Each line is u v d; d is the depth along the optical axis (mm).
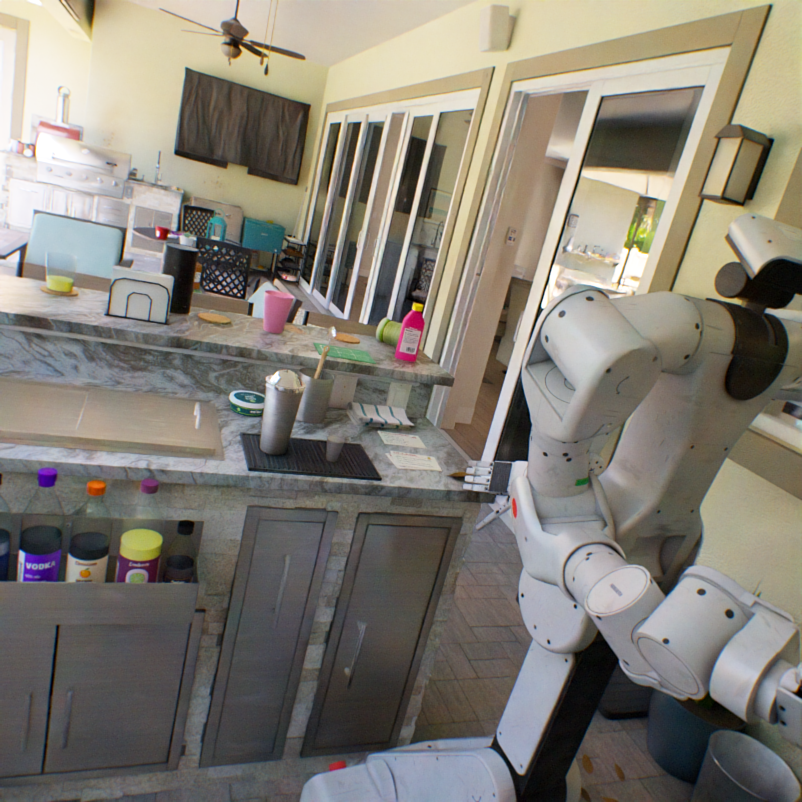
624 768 2148
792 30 2369
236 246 5428
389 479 1588
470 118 10633
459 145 12430
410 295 10100
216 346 1799
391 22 6232
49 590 1280
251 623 1589
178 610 1390
